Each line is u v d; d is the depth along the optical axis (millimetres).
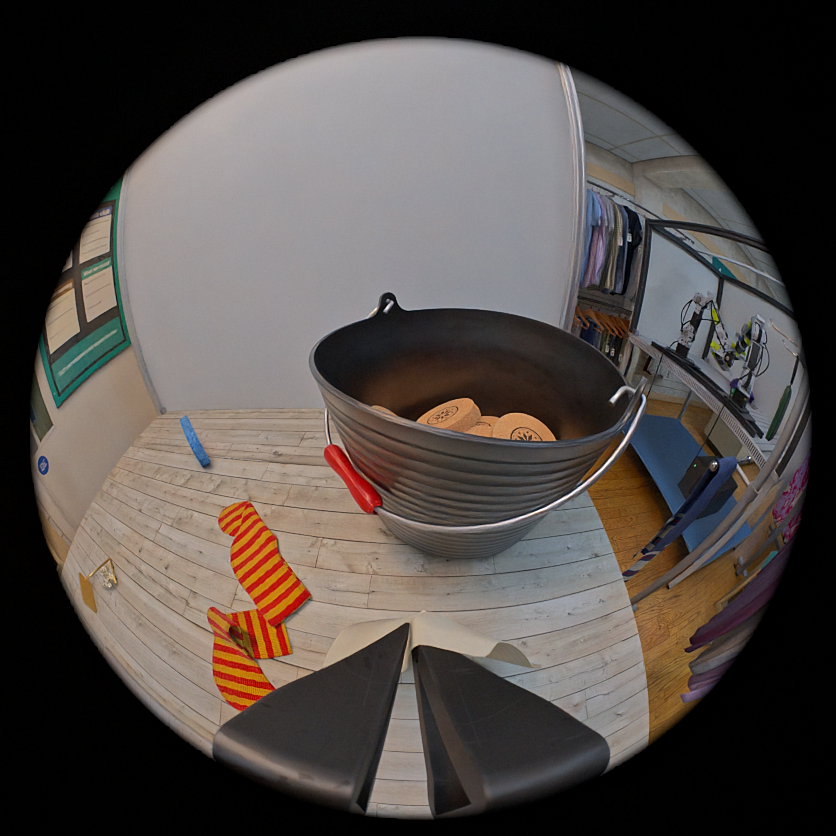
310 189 288
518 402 412
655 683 365
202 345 454
